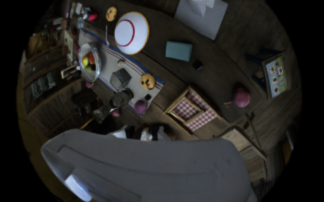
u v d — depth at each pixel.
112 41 0.461
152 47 0.390
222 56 0.285
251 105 0.299
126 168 0.055
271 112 0.731
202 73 0.353
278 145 0.706
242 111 0.333
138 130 0.117
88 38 0.534
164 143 0.083
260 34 0.479
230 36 0.696
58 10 1.530
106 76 0.627
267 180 1.066
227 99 0.349
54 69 1.443
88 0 0.349
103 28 0.439
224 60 0.288
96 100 2.329
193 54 0.333
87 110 2.084
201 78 0.364
